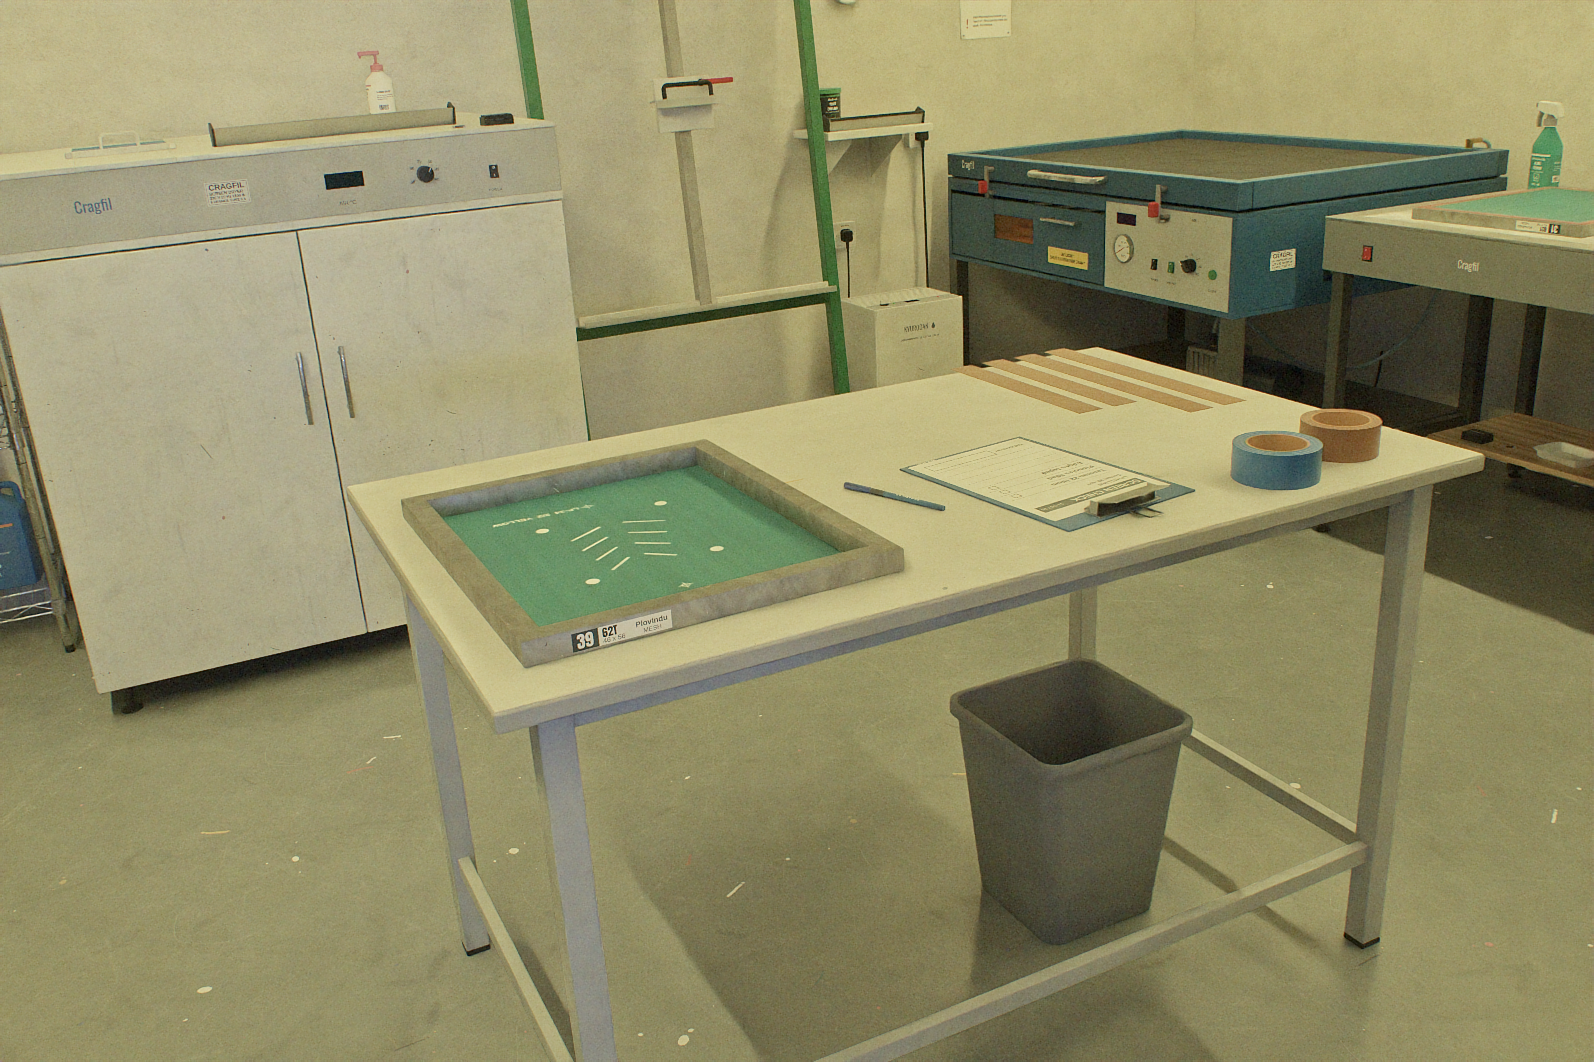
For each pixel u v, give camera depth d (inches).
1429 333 175.88
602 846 101.04
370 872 99.49
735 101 173.69
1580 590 132.77
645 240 173.77
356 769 113.98
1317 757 106.70
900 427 84.96
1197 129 205.74
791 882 95.41
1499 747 106.31
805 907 92.59
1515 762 104.09
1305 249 145.63
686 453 79.44
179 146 127.87
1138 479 72.64
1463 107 164.58
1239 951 85.45
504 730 52.29
